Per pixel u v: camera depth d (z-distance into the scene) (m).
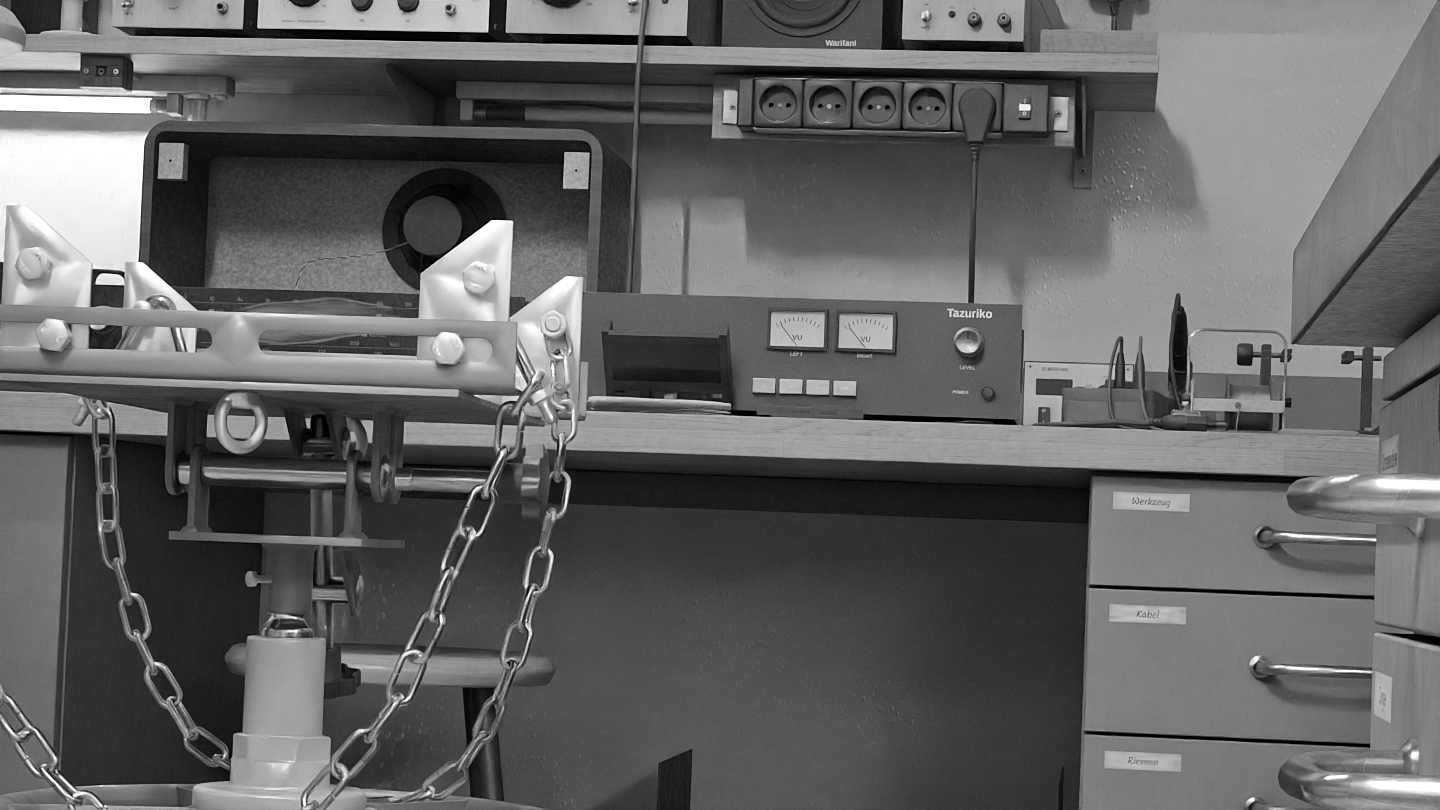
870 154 3.692
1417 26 3.620
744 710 3.676
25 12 3.554
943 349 3.019
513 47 3.446
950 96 3.397
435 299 1.662
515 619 3.716
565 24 3.445
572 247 3.674
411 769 3.723
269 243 3.720
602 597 3.705
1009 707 3.638
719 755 3.677
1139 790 2.900
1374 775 0.889
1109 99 3.555
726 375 3.001
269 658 1.803
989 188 3.673
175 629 3.411
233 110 3.793
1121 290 3.647
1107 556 2.915
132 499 3.246
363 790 1.974
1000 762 3.636
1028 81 3.428
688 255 3.713
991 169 3.673
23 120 3.826
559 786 3.699
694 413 2.969
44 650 3.039
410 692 1.654
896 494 3.617
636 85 3.388
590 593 3.707
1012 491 3.601
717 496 3.643
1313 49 3.634
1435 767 0.947
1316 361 3.614
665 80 3.544
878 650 3.660
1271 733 2.888
